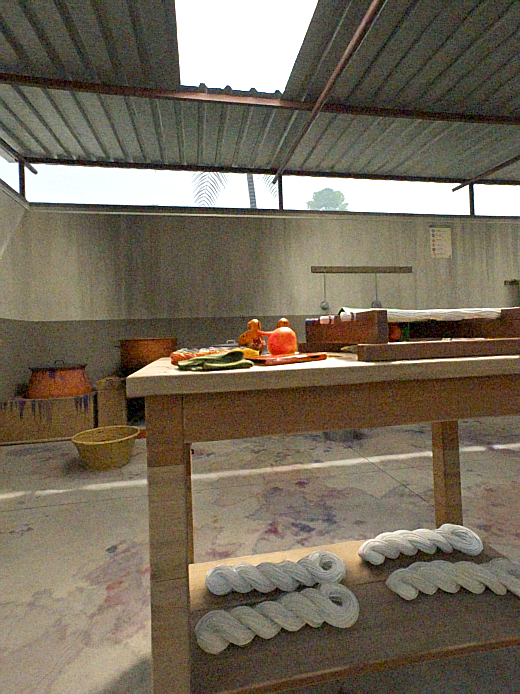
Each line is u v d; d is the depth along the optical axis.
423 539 0.899
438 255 4.347
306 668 0.614
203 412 0.532
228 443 2.639
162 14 2.066
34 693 0.819
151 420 0.515
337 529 1.421
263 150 3.771
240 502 1.684
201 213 3.868
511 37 2.352
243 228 3.943
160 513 0.514
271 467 2.124
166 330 3.776
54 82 2.584
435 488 1.072
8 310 3.105
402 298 4.253
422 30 2.270
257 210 3.975
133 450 2.540
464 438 2.557
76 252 3.640
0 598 1.116
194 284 3.837
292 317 4.014
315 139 3.556
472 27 2.232
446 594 0.773
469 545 0.887
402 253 4.267
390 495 1.702
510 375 0.624
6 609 1.070
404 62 2.509
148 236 3.767
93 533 1.454
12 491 1.904
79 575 1.199
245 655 0.641
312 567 0.801
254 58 2.487
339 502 1.649
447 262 4.368
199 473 2.066
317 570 0.796
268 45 2.371
